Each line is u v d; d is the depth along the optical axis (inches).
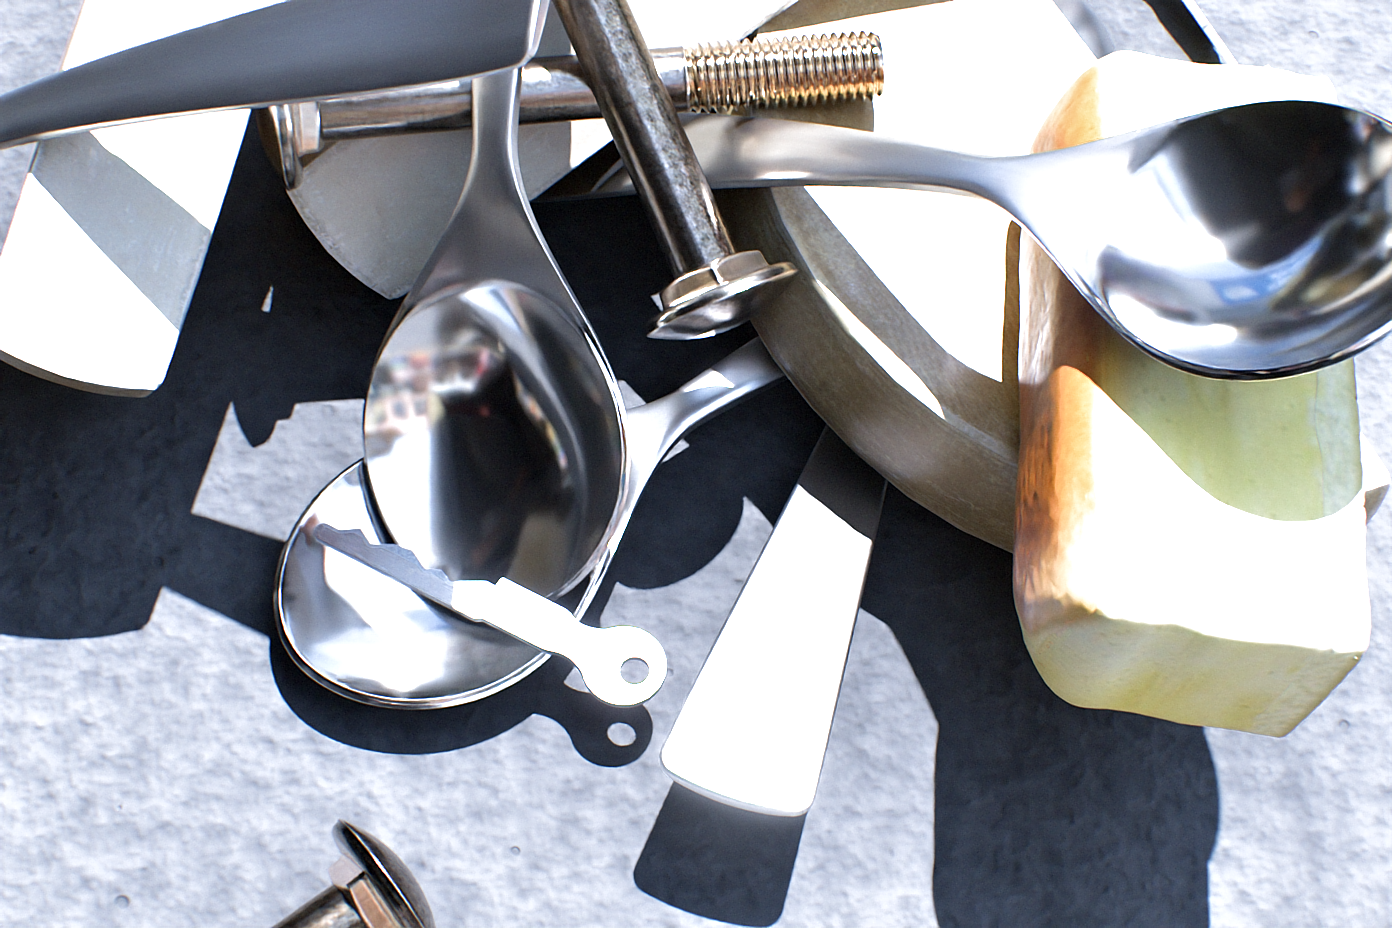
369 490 16.79
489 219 15.95
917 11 17.22
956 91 16.95
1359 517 14.22
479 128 15.81
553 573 16.34
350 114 16.12
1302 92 15.50
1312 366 13.54
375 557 16.33
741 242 16.73
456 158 16.81
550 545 16.44
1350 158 14.30
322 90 14.21
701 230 15.82
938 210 16.47
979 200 15.10
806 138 15.98
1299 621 13.87
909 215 16.41
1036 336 15.29
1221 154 14.68
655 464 16.69
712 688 15.59
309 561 16.52
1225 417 14.39
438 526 16.70
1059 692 14.71
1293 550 14.07
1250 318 14.25
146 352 15.43
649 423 16.80
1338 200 14.34
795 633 15.94
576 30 15.88
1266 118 14.56
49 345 15.25
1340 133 14.33
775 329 16.62
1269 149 14.58
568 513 16.41
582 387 16.19
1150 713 14.79
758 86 16.32
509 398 16.59
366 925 15.03
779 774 15.29
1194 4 19.05
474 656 16.38
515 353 16.45
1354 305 13.91
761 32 16.91
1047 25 17.37
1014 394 15.96
